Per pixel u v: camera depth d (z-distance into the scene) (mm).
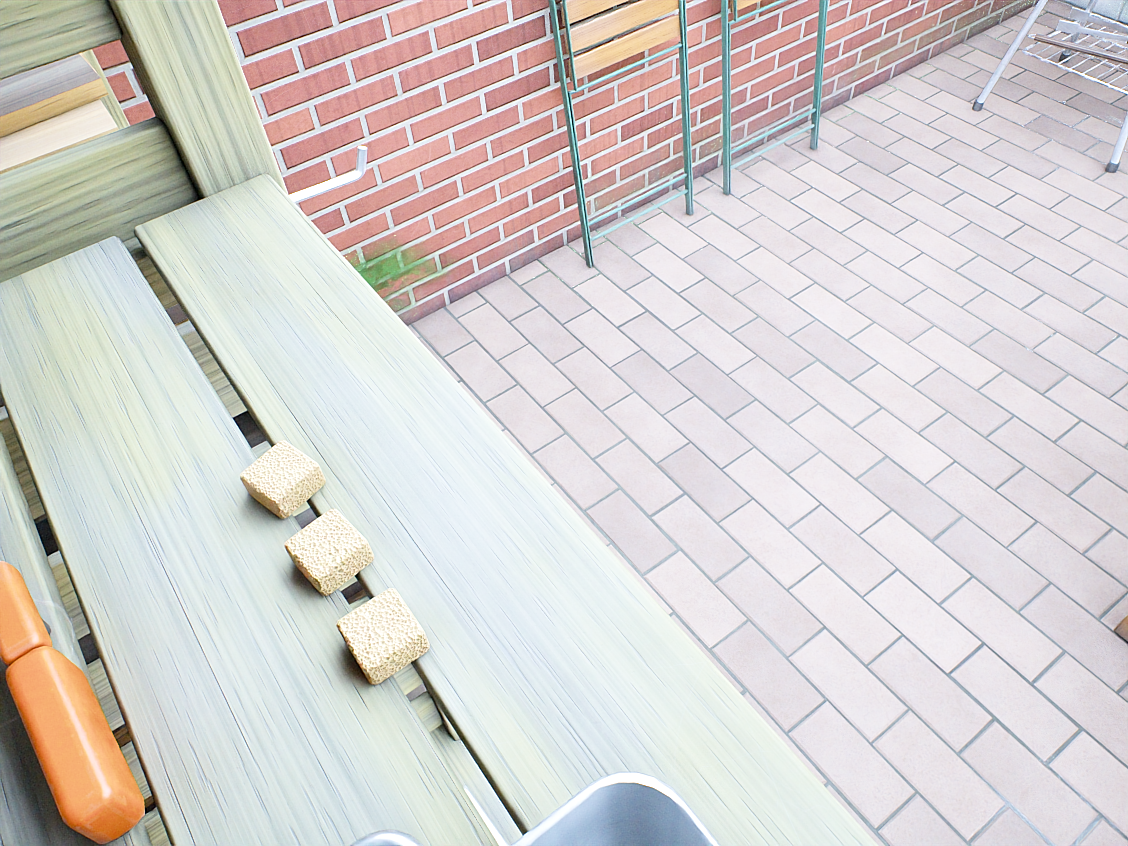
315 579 388
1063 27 2670
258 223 598
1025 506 1799
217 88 584
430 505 431
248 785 346
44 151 1030
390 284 2173
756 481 1887
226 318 534
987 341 2114
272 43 1639
